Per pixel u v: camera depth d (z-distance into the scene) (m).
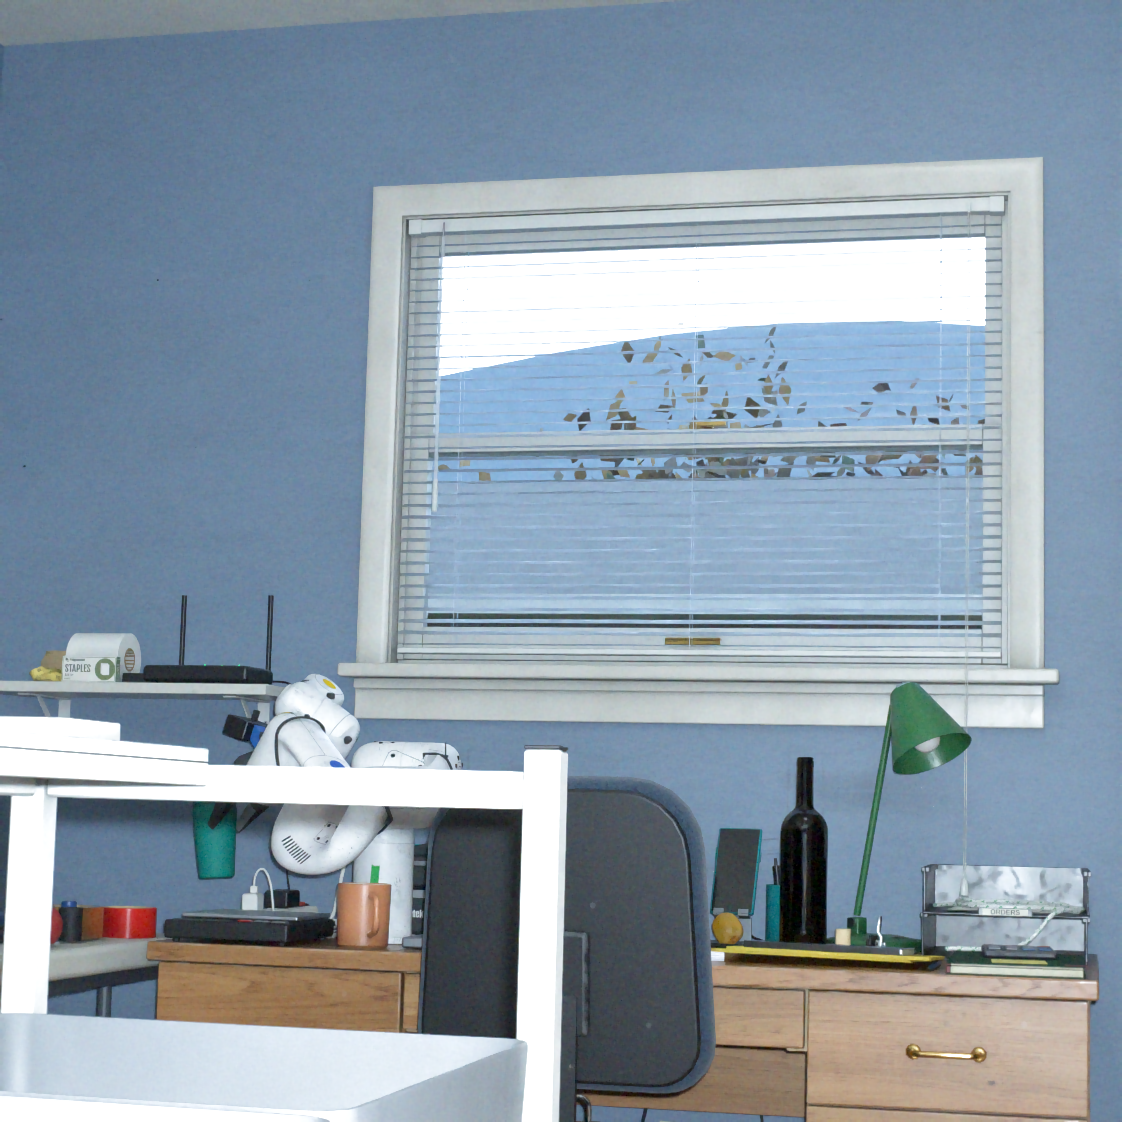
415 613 4.007
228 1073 1.465
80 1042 1.493
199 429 4.102
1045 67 3.806
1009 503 3.731
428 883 2.949
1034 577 3.690
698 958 2.859
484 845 2.914
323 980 3.230
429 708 3.916
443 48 4.078
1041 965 2.986
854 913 3.605
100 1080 1.485
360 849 3.215
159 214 4.175
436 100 4.069
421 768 3.331
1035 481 3.709
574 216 3.978
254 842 3.979
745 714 3.781
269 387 4.079
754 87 3.926
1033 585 3.689
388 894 3.291
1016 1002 2.993
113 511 4.124
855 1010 3.043
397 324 4.025
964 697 3.696
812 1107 3.042
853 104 3.879
